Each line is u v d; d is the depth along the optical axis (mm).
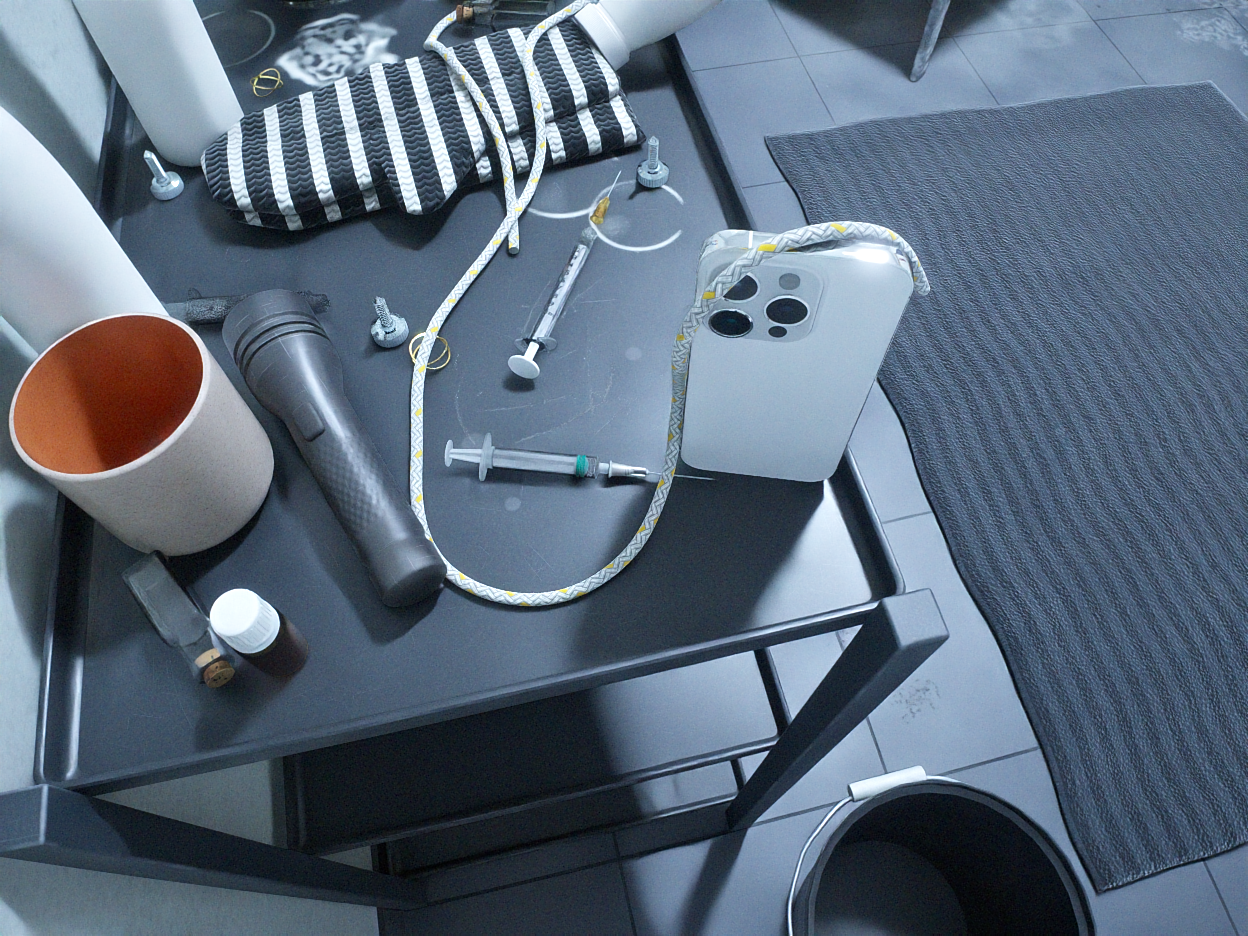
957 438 1104
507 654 357
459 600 369
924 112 1412
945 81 1468
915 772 730
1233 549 1029
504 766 604
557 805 844
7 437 365
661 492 383
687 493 394
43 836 288
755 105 1433
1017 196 1323
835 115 1422
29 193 299
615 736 614
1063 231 1287
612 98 506
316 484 396
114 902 370
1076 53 1514
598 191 489
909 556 1033
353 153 467
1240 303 1221
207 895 459
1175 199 1324
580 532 385
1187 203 1320
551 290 453
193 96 461
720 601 369
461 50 510
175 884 427
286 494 394
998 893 768
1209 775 898
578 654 357
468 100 487
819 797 898
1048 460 1091
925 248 1268
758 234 273
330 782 598
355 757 606
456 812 588
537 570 376
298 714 345
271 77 538
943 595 1008
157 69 439
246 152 466
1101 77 1481
